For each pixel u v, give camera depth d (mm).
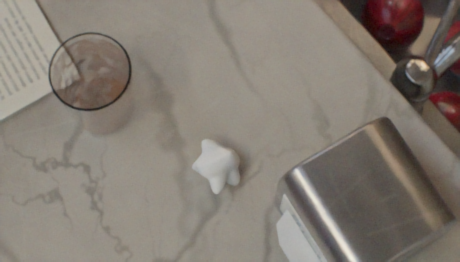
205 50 768
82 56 709
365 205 645
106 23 774
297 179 653
